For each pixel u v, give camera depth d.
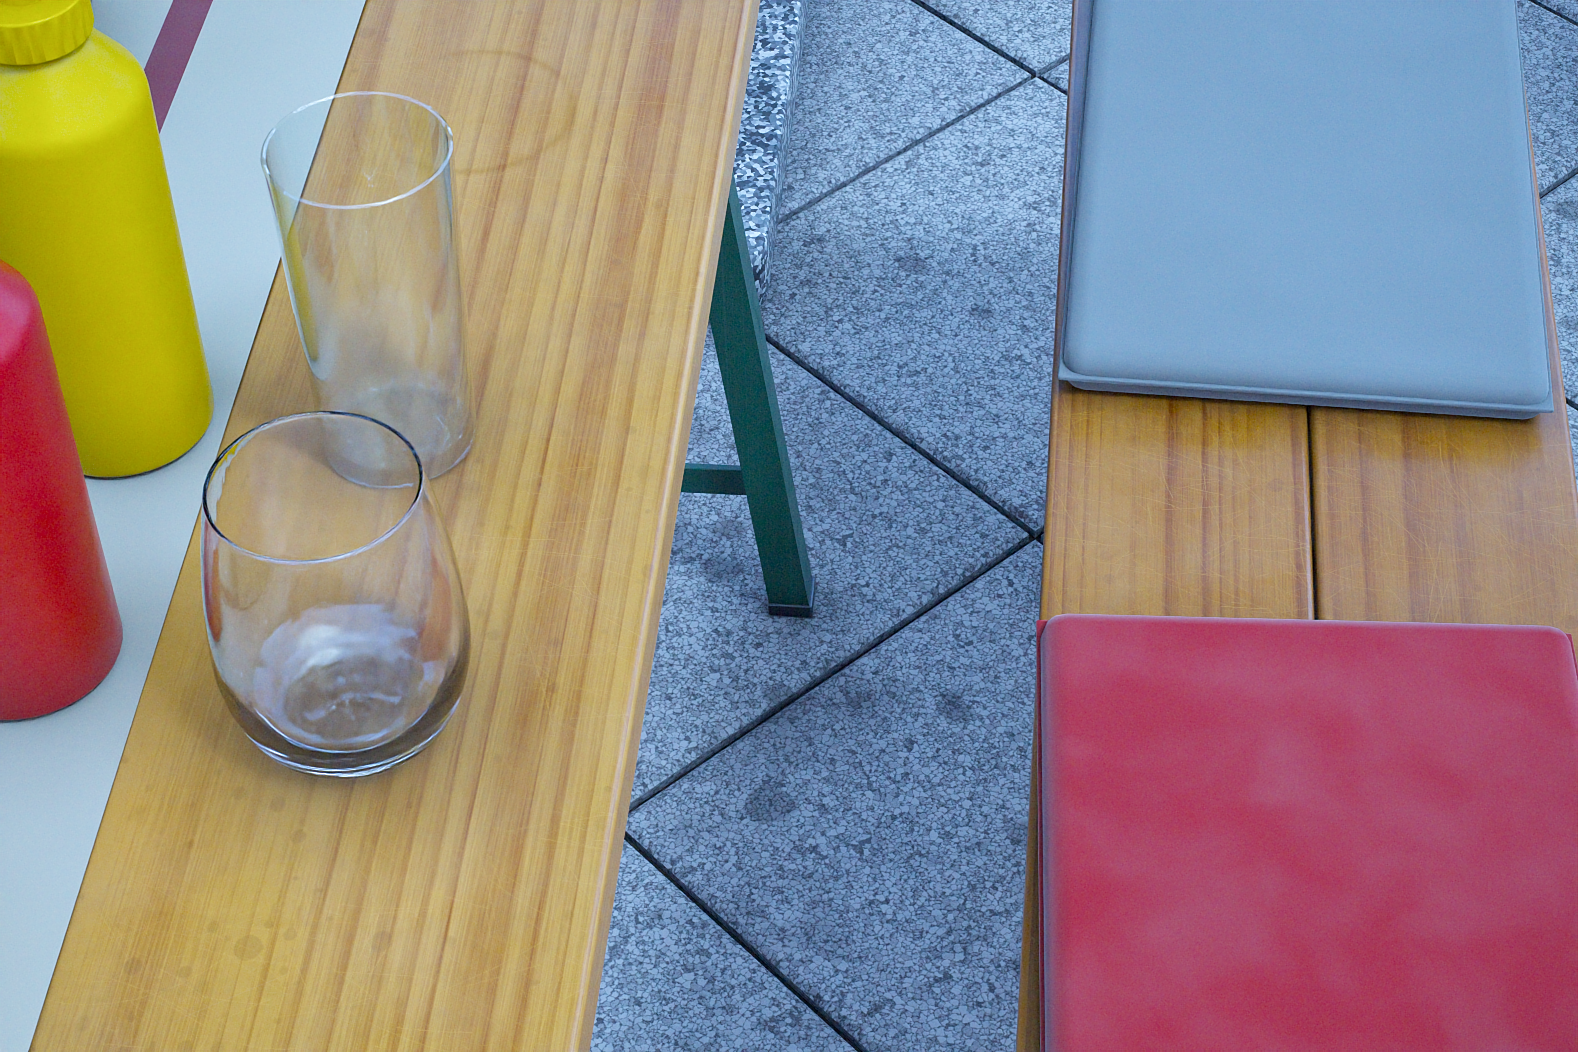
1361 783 1.323
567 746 0.997
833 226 2.411
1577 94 2.519
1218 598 1.448
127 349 1.050
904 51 2.583
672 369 1.132
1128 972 1.251
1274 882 1.284
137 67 1.011
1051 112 2.515
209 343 1.146
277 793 0.984
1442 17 1.739
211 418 1.109
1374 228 1.601
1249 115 1.675
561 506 1.079
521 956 0.934
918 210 2.424
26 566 0.960
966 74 2.557
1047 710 1.364
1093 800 1.319
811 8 2.632
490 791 0.983
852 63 2.572
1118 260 1.586
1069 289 1.588
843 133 2.500
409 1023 0.917
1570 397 2.252
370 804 0.980
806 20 2.595
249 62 1.276
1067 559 1.469
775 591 2.084
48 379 0.935
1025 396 2.260
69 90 0.984
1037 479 2.195
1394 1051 1.220
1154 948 1.260
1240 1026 1.230
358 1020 0.918
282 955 0.936
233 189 1.214
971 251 2.385
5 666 0.985
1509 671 1.369
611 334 1.147
